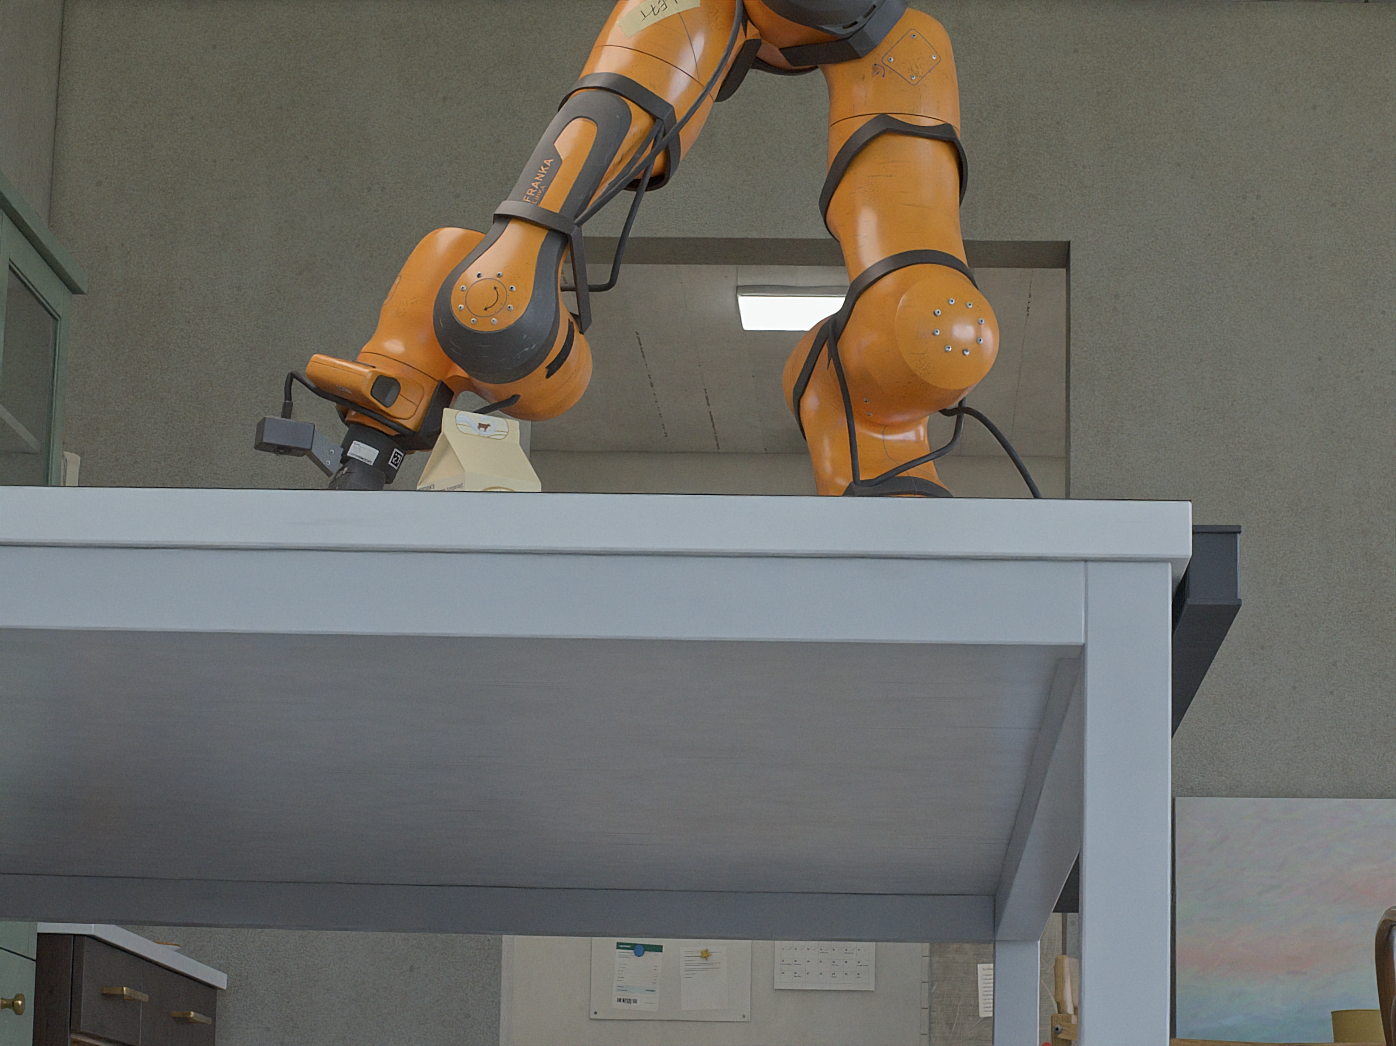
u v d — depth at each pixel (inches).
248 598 77.76
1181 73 284.74
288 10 289.29
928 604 77.06
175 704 100.60
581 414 431.80
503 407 117.47
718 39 120.75
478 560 77.69
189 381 283.59
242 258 285.37
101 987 228.86
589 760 109.63
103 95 288.63
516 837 130.13
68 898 148.19
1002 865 135.67
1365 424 278.50
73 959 224.14
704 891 147.11
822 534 77.06
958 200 121.14
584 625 77.31
